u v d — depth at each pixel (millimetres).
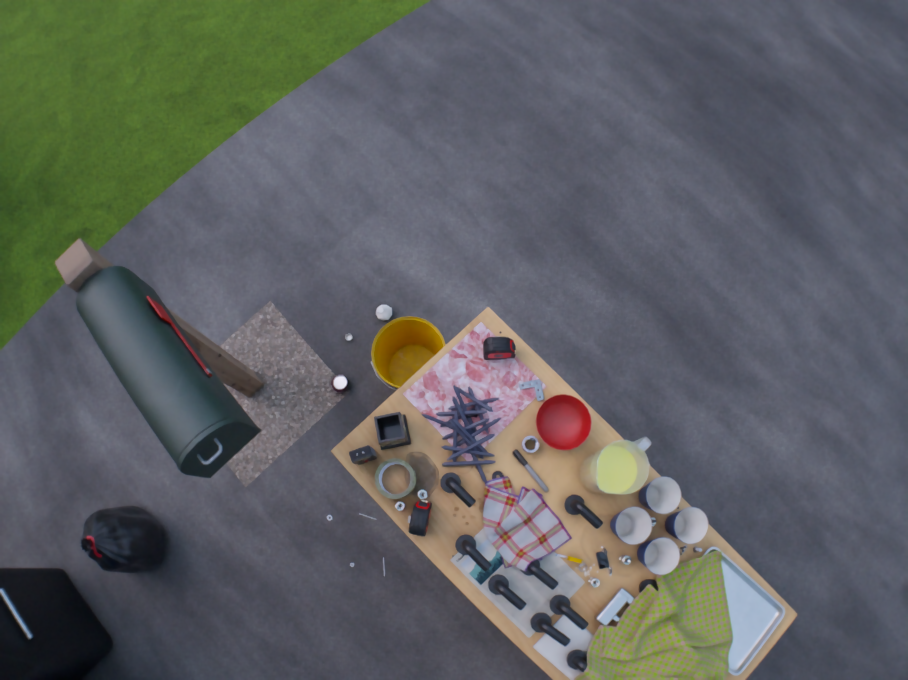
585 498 1503
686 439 2344
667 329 2493
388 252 2587
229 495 2248
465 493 1432
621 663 1342
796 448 2329
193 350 1239
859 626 2069
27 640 1558
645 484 1515
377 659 2060
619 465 1388
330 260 2573
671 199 2697
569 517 1488
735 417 2373
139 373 1098
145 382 1092
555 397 1530
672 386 2414
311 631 2088
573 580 1435
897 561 2154
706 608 1403
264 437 2325
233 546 2183
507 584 1403
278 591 2134
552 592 1425
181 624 2069
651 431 2355
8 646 1469
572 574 1440
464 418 1527
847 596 2115
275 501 2247
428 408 1572
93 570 2116
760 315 2520
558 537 1470
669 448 2333
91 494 2221
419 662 2060
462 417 1526
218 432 1097
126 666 1992
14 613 1578
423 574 2171
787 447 2331
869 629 2062
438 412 1558
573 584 1432
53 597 1874
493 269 2568
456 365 1610
